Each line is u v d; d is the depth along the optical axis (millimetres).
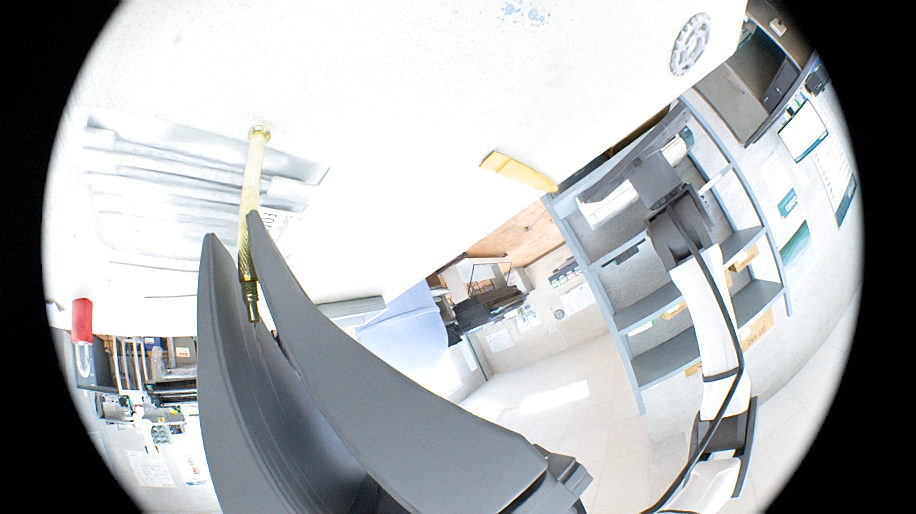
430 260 278
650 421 993
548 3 57
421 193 151
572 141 162
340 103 73
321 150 88
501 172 160
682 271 175
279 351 52
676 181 189
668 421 899
